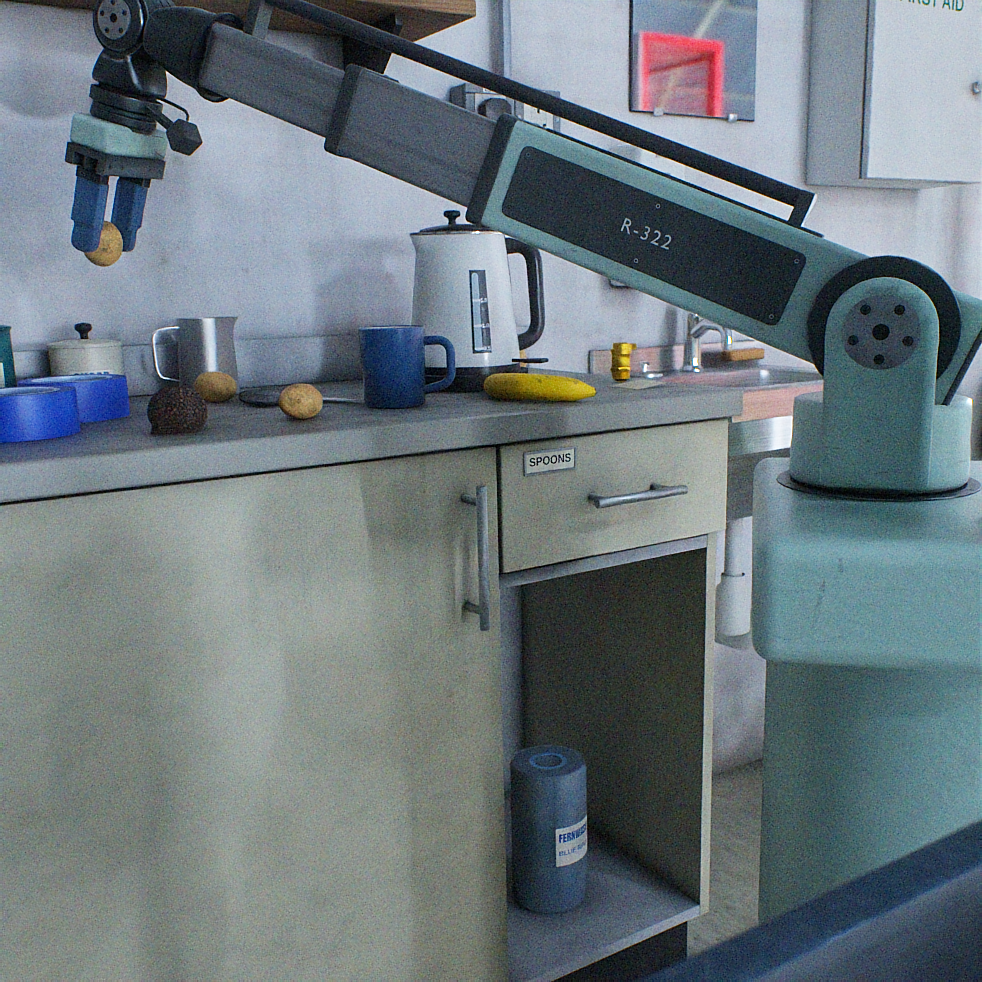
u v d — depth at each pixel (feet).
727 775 7.413
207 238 4.923
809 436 2.820
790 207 6.904
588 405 4.138
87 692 3.337
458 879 4.263
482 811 4.271
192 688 3.522
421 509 3.881
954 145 6.925
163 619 3.430
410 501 3.851
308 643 3.725
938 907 0.984
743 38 6.417
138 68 3.415
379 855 4.037
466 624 4.075
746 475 5.665
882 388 2.598
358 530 3.756
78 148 3.454
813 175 6.872
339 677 3.815
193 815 3.600
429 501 3.894
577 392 4.200
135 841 3.505
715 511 4.695
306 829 3.846
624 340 6.349
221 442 3.372
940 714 2.592
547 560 4.234
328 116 3.176
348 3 4.470
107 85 3.437
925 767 2.630
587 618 5.659
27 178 4.478
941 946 0.998
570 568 4.389
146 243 4.781
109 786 3.426
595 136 5.991
